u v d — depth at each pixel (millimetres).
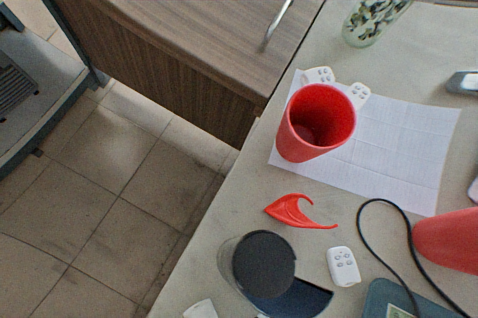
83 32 1142
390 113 491
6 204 1287
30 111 1241
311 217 429
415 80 511
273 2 530
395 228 439
